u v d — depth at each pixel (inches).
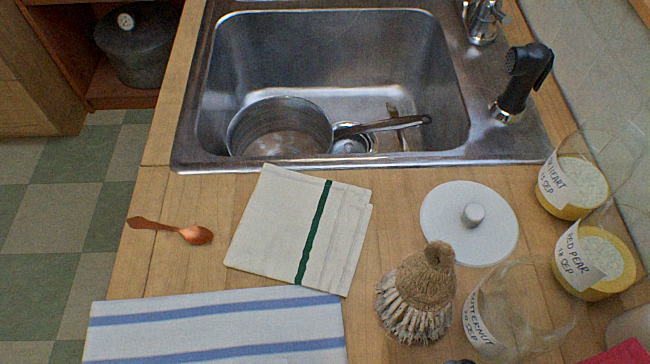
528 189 21.04
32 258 56.88
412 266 14.33
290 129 32.06
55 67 63.12
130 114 71.94
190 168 21.43
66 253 57.37
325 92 34.55
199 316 17.25
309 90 34.54
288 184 20.90
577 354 16.60
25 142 68.38
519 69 20.34
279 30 30.43
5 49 52.57
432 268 13.50
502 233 19.47
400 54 32.47
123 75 67.76
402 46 31.89
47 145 68.04
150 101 71.20
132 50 62.69
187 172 21.36
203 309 17.41
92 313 17.26
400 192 20.89
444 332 16.91
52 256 57.09
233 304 17.54
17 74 54.87
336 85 34.56
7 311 52.73
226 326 17.06
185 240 19.34
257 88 34.31
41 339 50.87
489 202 20.41
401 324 16.18
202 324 17.09
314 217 19.87
